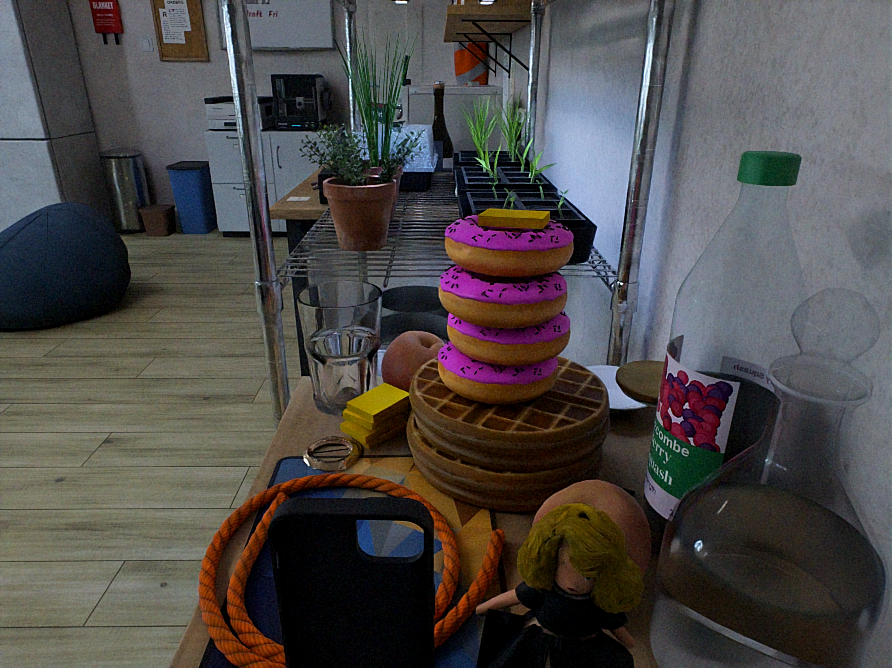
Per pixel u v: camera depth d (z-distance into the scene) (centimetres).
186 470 181.0
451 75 417.6
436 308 159.8
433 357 61.5
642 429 61.4
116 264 293.0
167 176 459.2
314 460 55.0
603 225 96.5
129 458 186.4
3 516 161.9
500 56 258.2
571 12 119.8
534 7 138.9
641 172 66.9
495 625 31.9
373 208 81.8
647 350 76.2
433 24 404.6
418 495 49.8
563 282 48.4
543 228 47.5
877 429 36.2
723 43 55.8
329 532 28.2
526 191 101.9
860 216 37.7
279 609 29.0
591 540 27.2
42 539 154.0
